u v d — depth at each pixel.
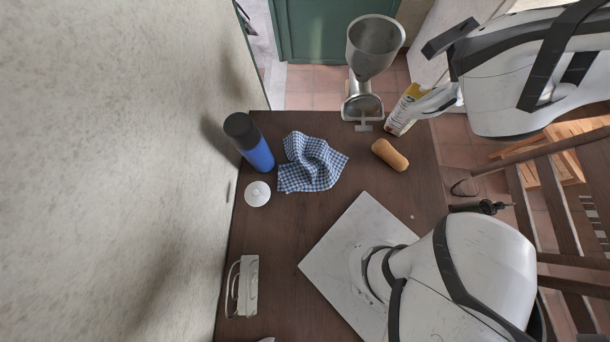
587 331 0.521
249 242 0.587
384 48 0.499
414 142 0.686
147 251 0.307
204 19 0.454
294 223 0.602
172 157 0.358
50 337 0.195
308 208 0.617
